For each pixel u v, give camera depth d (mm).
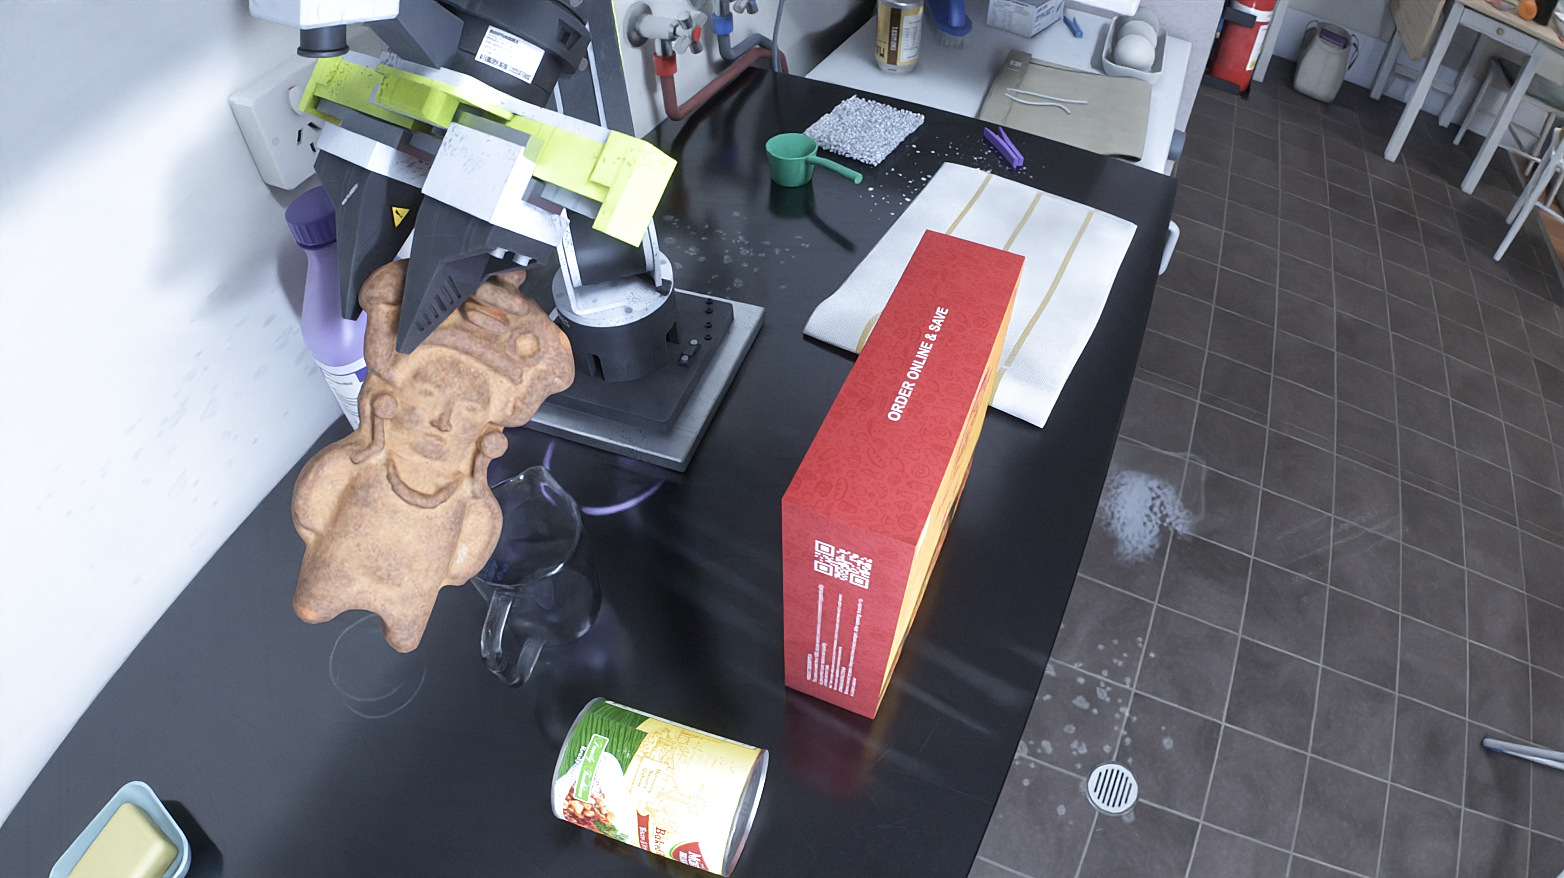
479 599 558
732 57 992
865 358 411
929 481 363
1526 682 1376
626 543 590
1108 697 1424
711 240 814
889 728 503
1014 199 854
